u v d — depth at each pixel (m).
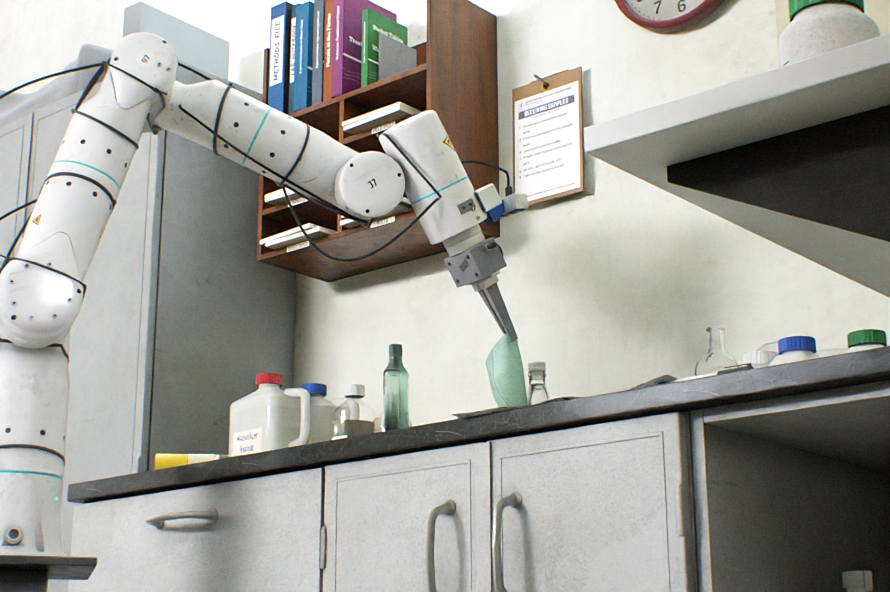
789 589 1.829
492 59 2.863
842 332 2.274
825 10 1.172
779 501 1.852
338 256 2.885
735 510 1.763
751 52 2.493
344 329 2.998
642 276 2.542
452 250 2.265
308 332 3.066
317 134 2.320
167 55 2.204
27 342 2.085
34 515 2.029
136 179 2.902
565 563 1.806
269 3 3.389
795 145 0.992
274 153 2.292
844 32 1.159
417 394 2.828
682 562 1.699
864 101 0.948
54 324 2.042
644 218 2.566
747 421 1.735
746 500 1.788
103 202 2.138
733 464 1.780
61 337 2.123
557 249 2.678
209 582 2.223
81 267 2.104
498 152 2.820
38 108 3.271
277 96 2.980
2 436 2.047
